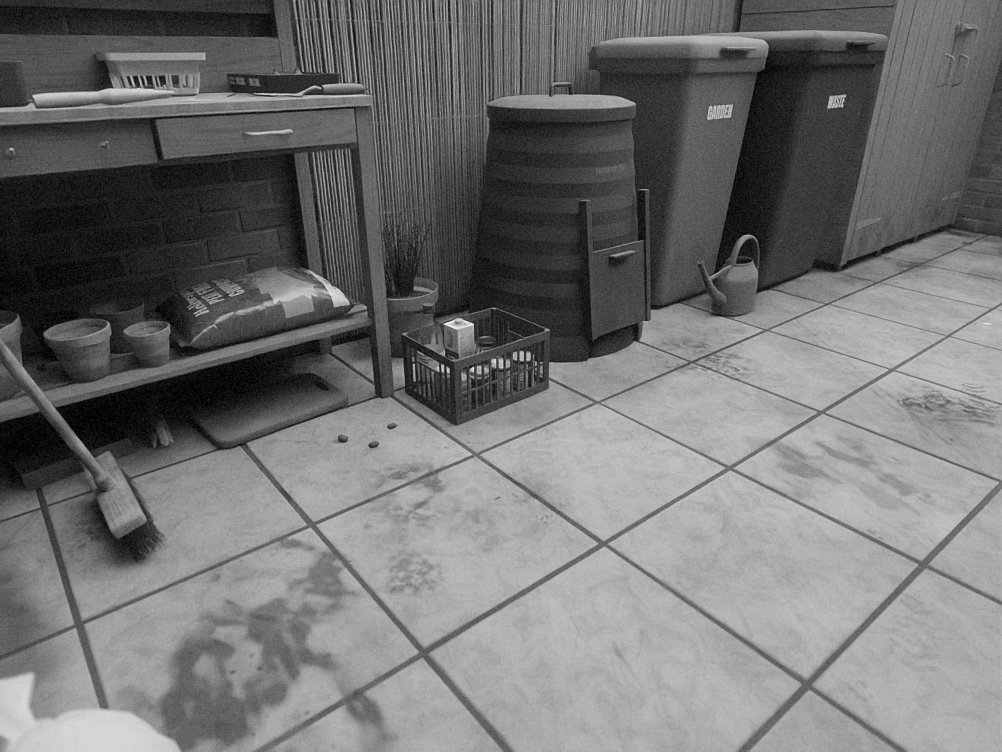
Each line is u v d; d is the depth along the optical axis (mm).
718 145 2549
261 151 1587
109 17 1704
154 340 1610
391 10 2137
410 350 1980
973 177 3828
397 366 2267
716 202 2688
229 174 2013
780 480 1646
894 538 1448
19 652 1182
